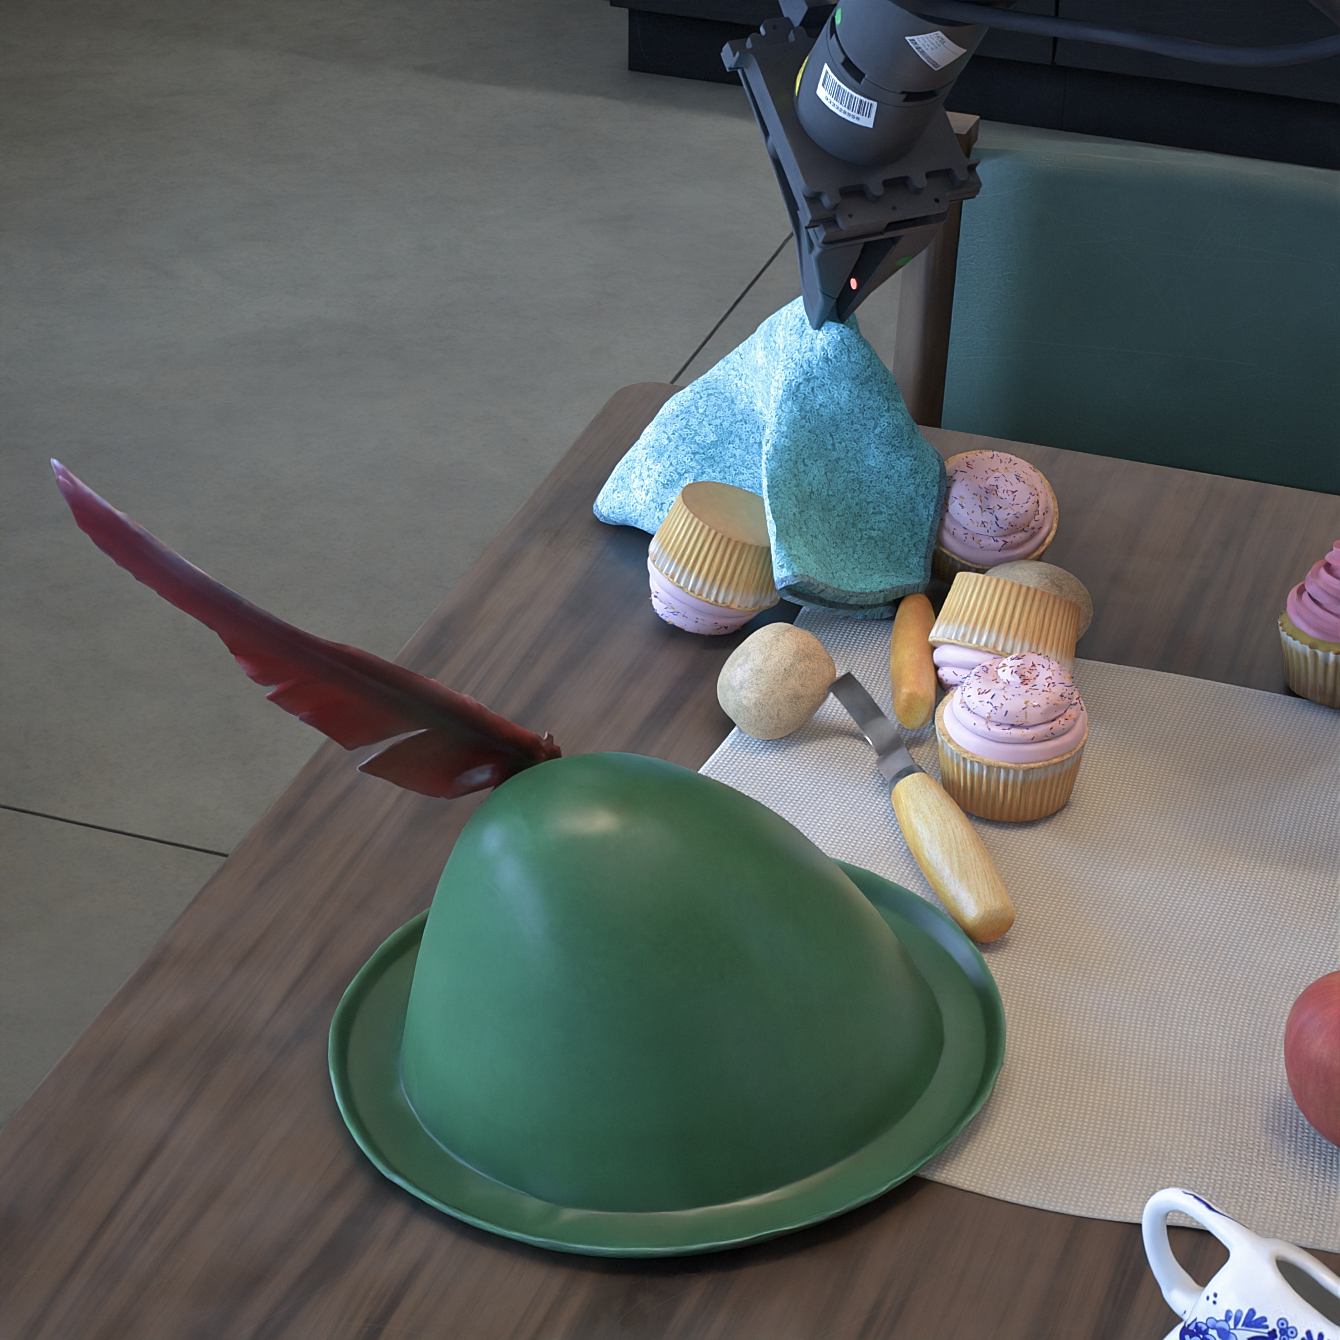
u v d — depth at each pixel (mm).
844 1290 1124
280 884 1323
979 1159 1181
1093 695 1446
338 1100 1194
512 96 4030
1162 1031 1244
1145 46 1263
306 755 2786
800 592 1456
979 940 1282
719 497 1481
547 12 4274
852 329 1462
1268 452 1717
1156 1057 1231
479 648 1477
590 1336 1104
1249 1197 1164
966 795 1359
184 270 3601
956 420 1750
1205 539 1565
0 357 3420
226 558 3068
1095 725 1425
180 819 2704
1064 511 1587
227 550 3080
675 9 3964
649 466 1554
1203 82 3784
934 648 1432
